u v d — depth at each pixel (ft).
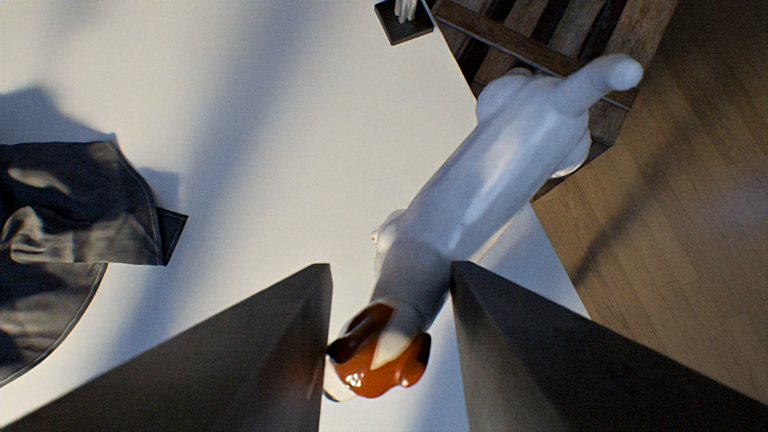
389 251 0.483
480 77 2.635
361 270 1.702
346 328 0.406
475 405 0.322
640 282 4.423
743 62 5.079
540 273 1.722
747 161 4.782
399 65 1.925
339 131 1.840
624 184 4.673
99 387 0.189
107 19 1.931
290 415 0.260
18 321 1.575
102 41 1.905
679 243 4.535
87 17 1.930
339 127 1.844
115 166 1.766
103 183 1.733
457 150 0.501
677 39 5.128
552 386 0.180
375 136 1.840
